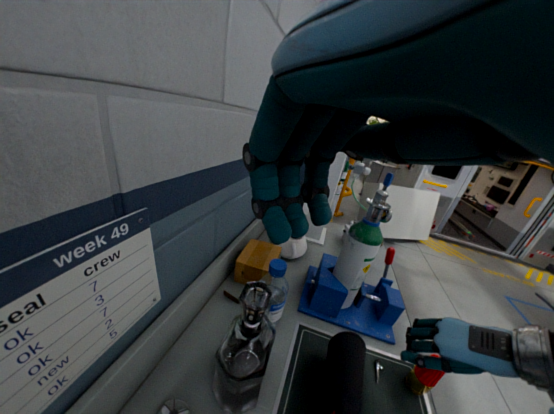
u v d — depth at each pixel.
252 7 0.359
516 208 3.416
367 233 0.442
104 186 0.212
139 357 0.300
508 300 2.139
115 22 0.168
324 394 0.305
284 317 0.501
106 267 0.234
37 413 0.182
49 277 0.174
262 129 0.069
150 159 0.260
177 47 0.243
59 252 0.179
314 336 0.467
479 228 4.222
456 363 0.215
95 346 0.242
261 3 0.387
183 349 0.388
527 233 3.162
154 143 0.258
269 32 0.454
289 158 0.093
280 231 0.087
